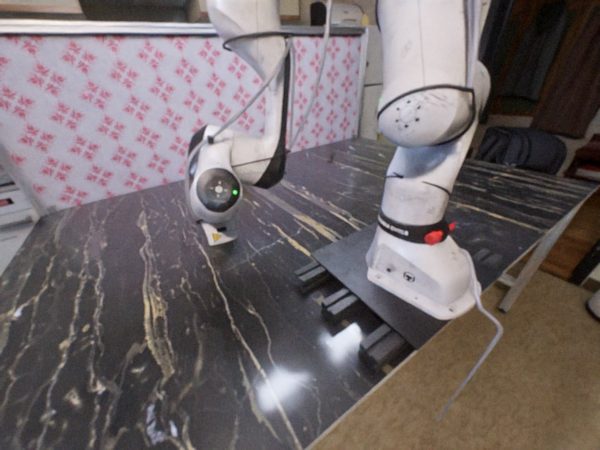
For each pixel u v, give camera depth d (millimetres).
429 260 416
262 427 337
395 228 436
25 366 440
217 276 606
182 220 872
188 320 499
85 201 1073
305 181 1105
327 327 462
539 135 1390
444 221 423
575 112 2172
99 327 501
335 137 1682
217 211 375
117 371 419
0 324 527
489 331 1192
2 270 1197
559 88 2178
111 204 1044
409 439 870
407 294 448
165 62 1010
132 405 372
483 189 905
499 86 2649
